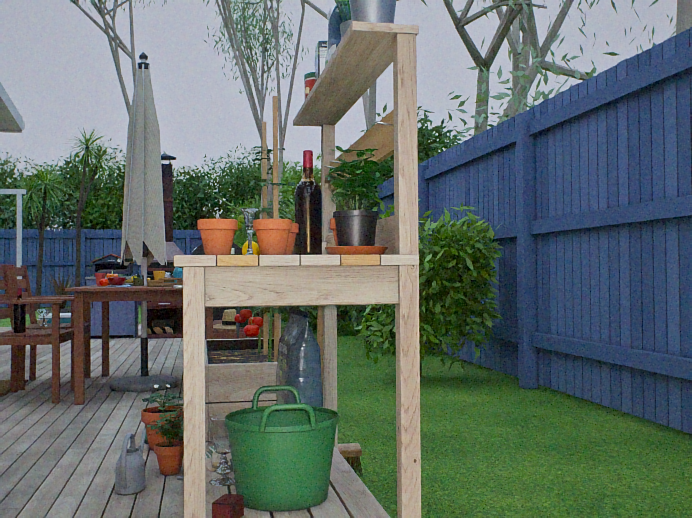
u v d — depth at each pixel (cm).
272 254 169.5
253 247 255.3
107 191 2026.5
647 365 389.0
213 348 413.2
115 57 2406.3
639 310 404.2
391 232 185.2
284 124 1290.5
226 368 299.9
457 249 558.0
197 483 158.8
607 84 435.0
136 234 537.2
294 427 186.3
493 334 573.8
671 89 376.0
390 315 571.0
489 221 613.2
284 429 185.8
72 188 2022.1
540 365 522.3
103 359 605.8
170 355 760.6
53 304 482.1
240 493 193.7
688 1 739.5
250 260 161.4
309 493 190.7
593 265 451.3
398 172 168.8
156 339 949.3
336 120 265.4
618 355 416.0
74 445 361.3
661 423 385.3
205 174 2129.0
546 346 502.5
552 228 493.2
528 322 525.3
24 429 399.7
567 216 473.0
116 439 373.9
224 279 161.7
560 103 491.7
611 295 431.7
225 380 299.7
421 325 578.4
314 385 229.9
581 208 465.2
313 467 190.5
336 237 192.0
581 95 464.6
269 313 370.1
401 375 167.7
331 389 270.3
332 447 197.6
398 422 169.7
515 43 1328.9
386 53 184.9
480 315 574.0
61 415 439.2
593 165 450.8
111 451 348.5
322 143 273.1
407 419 167.7
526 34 1377.6
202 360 159.5
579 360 468.5
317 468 191.6
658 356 379.6
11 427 405.3
